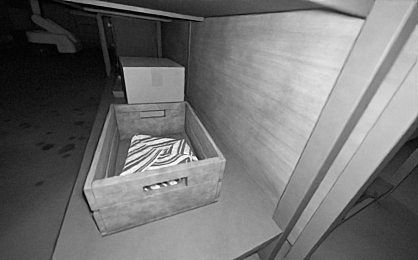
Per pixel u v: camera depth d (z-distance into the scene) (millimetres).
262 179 610
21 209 599
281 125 501
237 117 714
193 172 388
